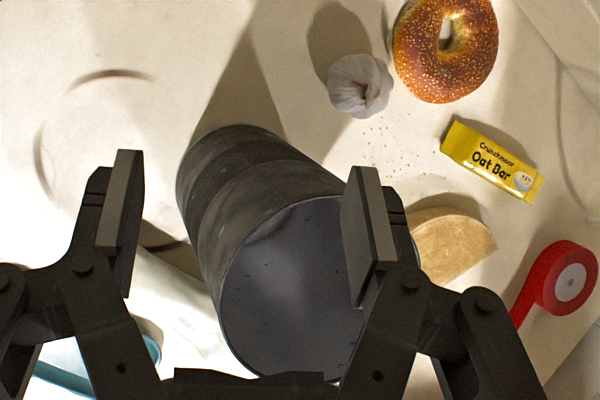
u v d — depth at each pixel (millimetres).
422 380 567
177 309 411
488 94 500
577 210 573
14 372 122
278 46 431
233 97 431
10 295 116
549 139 536
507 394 118
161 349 467
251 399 110
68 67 387
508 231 549
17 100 381
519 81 507
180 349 472
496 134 514
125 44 395
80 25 382
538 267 563
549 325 606
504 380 120
